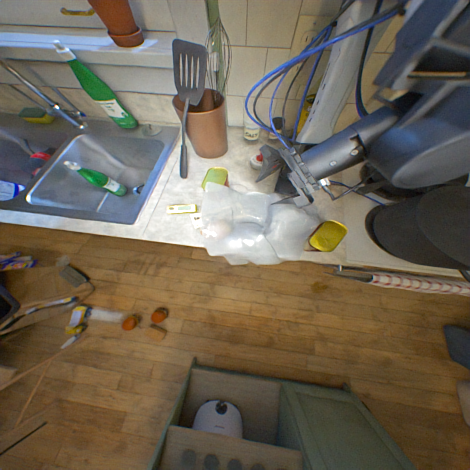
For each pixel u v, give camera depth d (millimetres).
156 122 550
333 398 811
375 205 439
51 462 843
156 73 394
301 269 1203
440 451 841
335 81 220
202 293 1148
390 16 121
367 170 499
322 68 347
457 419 886
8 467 838
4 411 921
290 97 418
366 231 409
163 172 466
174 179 456
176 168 472
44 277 1002
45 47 362
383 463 568
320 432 645
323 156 162
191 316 1093
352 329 1053
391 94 337
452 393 927
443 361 984
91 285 1163
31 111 528
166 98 458
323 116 257
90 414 912
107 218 408
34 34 385
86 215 413
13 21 397
